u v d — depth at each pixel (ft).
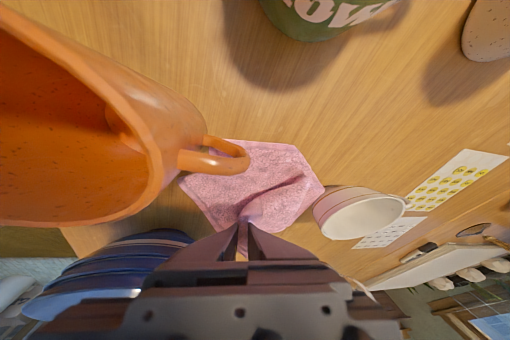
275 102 0.379
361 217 0.584
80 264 0.415
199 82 0.332
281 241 0.225
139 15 0.261
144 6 0.255
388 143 0.507
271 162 0.400
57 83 0.214
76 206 0.189
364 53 0.337
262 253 0.184
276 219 0.439
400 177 0.628
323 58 0.333
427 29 0.324
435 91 0.413
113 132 0.359
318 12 0.201
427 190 0.710
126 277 0.358
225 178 0.441
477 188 0.760
